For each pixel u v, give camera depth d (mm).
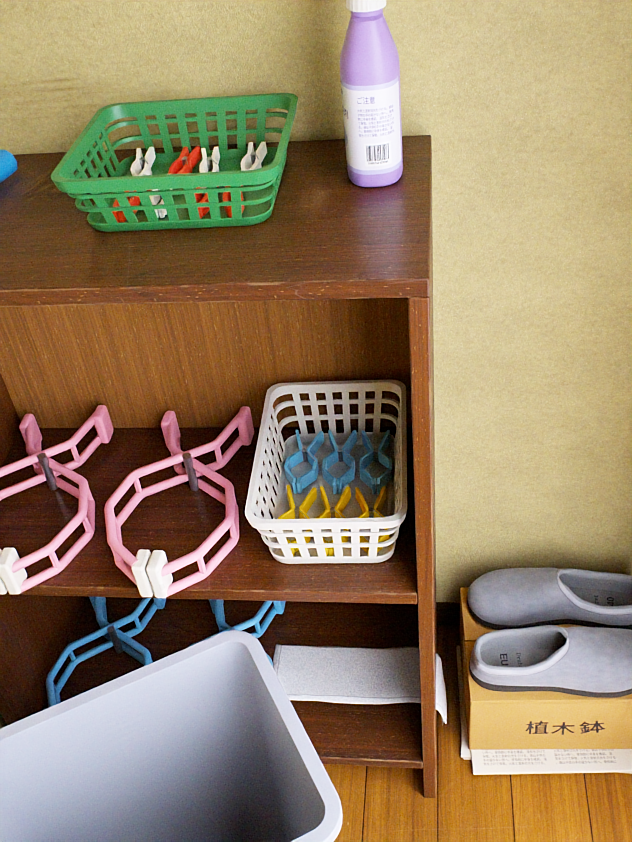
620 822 1211
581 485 1250
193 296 739
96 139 869
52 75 939
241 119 900
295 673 1322
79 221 842
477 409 1179
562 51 873
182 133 912
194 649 979
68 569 1040
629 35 857
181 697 1001
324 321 1087
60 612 1377
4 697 1200
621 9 843
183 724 1028
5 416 1206
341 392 1157
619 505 1269
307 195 841
